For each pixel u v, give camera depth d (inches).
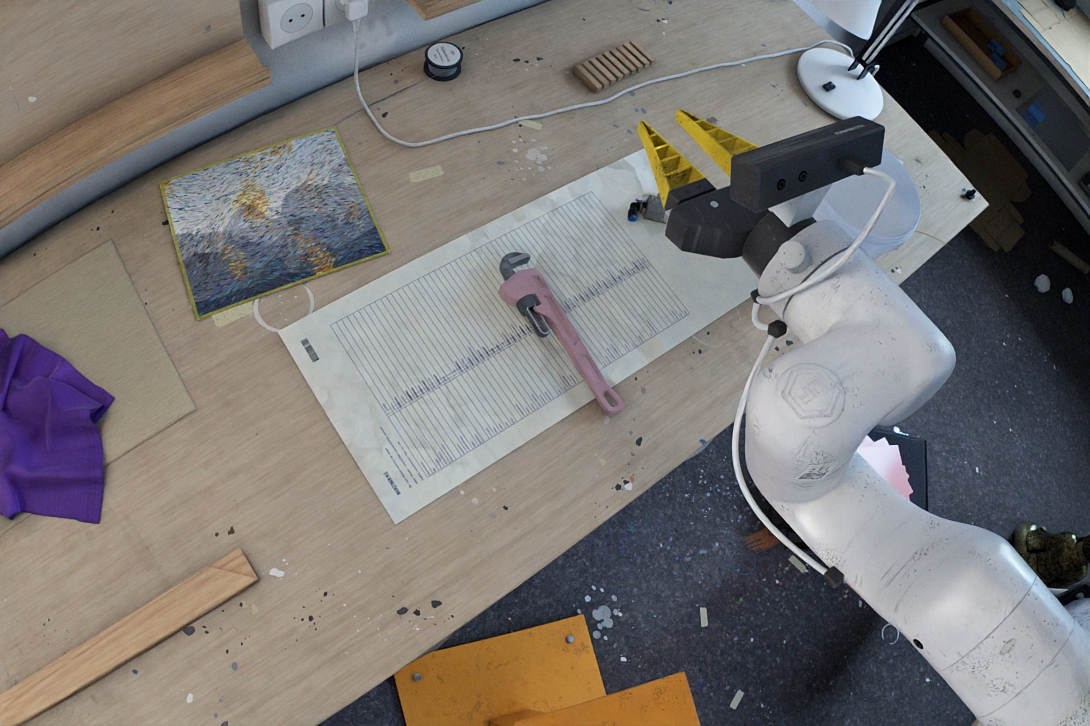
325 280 40.56
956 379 90.70
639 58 51.41
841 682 71.94
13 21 24.84
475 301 41.73
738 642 71.95
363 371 38.83
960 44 95.59
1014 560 15.04
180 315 38.05
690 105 51.29
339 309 39.96
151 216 40.02
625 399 41.12
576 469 38.97
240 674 31.58
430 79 47.80
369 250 41.69
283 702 31.50
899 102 111.16
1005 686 13.85
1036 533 79.22
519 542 36.86
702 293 44.85
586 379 40.50
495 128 47.00
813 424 16.61
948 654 14.90
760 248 20.45
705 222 20.47
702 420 41.50
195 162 42.00
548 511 37.78
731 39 55.35
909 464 79.61
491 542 36.59
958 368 91.49
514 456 38.62
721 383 42.68
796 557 76.81
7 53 26.06
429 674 64.94
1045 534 78.81
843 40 102.16
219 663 31.57
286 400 37.43
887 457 76.46
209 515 34.29
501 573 36.06
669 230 21.22
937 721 71.66
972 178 107.12
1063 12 82.82
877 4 37.45
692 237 20.79
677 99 51.28
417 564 35.45
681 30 54.58
